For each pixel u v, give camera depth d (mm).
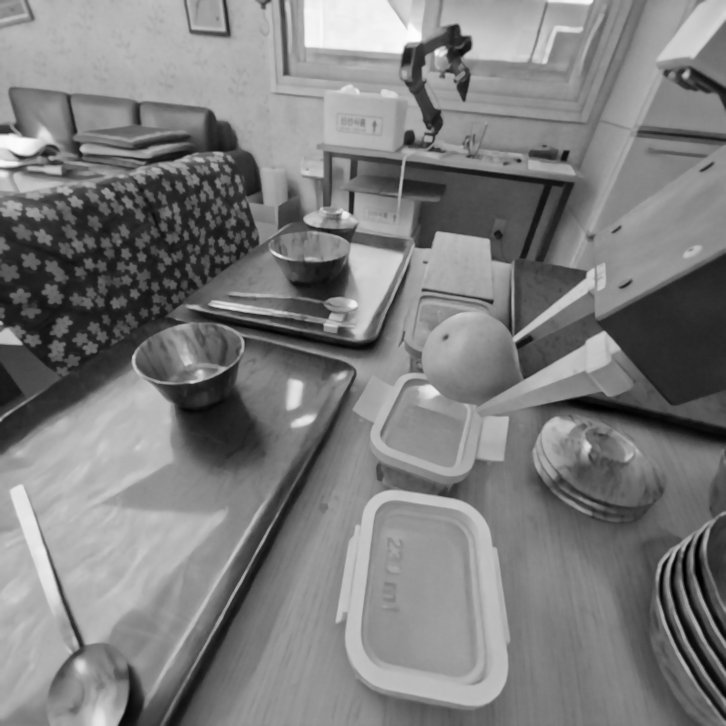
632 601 273
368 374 460
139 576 257
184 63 2342
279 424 377
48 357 441
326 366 444
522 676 234
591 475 319
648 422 427
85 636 229
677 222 169
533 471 361
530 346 523
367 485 336
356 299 596
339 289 620
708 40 112
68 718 197
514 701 224
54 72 2601
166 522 289
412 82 1567
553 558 294
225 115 2462
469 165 1727
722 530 223
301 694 220
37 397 362
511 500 333
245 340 465
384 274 679
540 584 278
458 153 1943
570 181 1657
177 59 2340
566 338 547
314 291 608
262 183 2466
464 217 2439
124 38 2351
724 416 434
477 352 235
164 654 224
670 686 219
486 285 553
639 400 446
